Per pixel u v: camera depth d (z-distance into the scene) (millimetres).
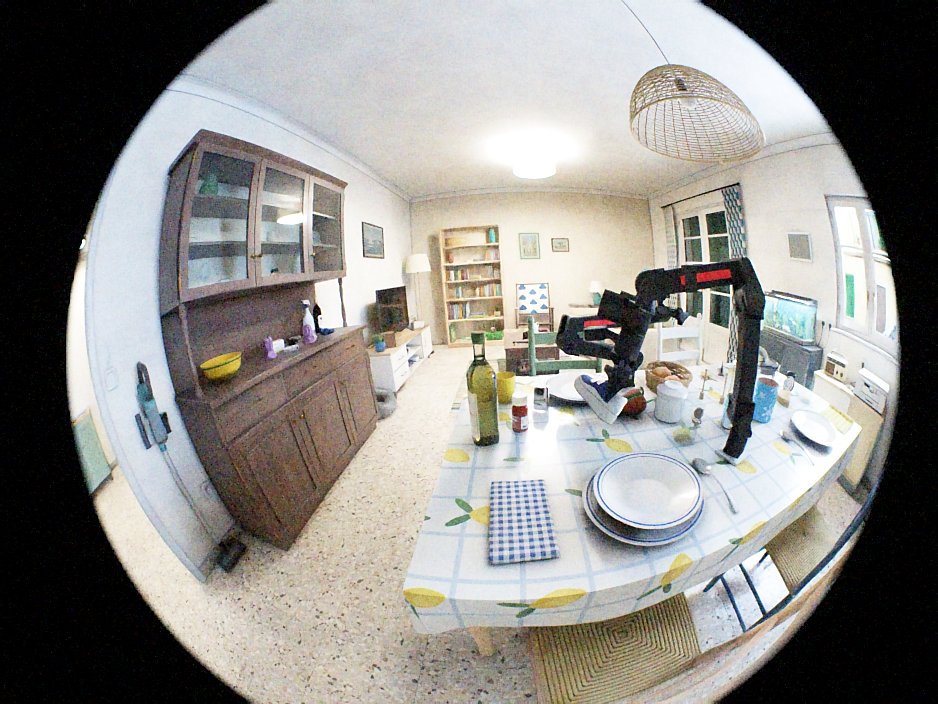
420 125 1946
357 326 2053
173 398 710
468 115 1856
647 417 738
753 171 1380
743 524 277
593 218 4371
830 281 775
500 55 987
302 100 1018
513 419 748
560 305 4857
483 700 351
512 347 2898
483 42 841
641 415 755
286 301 1698
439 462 1846
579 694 196
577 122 1912
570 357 3899
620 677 210
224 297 994
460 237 4390
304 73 727
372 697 297
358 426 1933
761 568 471
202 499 755
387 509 1392
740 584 479
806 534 243
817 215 695
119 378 332
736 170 1659
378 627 660
